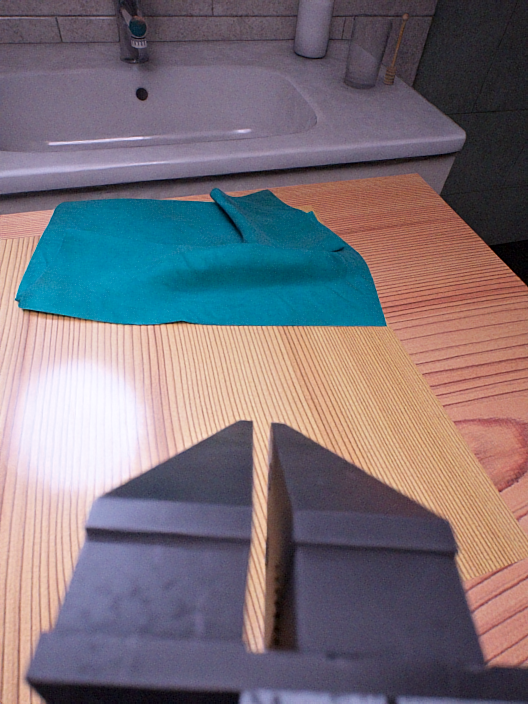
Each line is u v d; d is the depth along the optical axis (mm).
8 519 292
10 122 790
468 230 548
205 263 428
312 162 687
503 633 275
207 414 353
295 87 824
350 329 424
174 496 72
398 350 412
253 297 439
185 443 336
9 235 474
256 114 916
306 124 795
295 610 62
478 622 277
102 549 65
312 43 893
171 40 920
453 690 52
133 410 350
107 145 872
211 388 369
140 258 454
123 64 819
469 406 381
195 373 377
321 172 725
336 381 384
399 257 503
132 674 51
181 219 509
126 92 831
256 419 354
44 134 831
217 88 873
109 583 61
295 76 848
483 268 503
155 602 60
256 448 338
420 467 339
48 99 799
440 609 62
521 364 416
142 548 65
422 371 401
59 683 50
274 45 949
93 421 341
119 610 59
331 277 462
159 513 68
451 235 539
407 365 401
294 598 64
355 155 701
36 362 371
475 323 446
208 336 404
